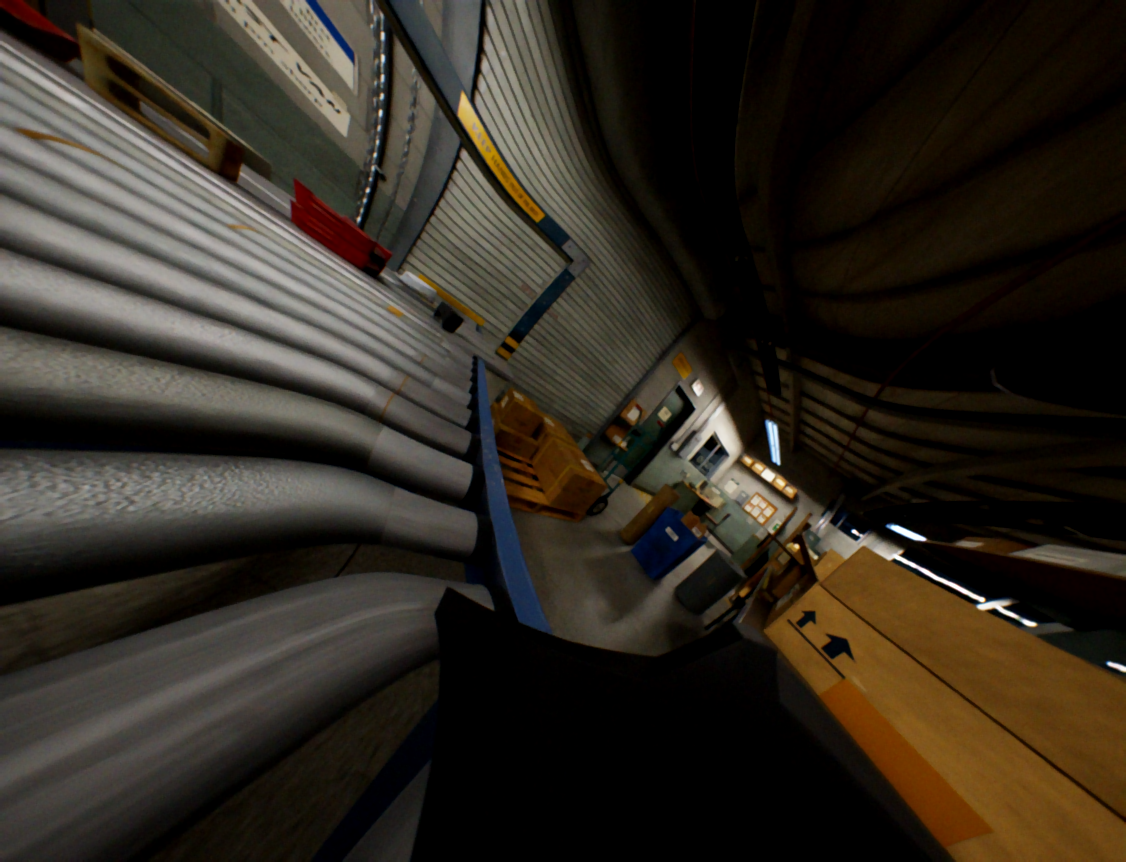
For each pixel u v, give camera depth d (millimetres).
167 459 87
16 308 125
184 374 112
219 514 83
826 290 1937
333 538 100
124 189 221
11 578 76
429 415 245
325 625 70
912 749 247
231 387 114
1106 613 971
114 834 59
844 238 1520
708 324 3516
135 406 104
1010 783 232
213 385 112
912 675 253
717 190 1310
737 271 1924
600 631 1109
